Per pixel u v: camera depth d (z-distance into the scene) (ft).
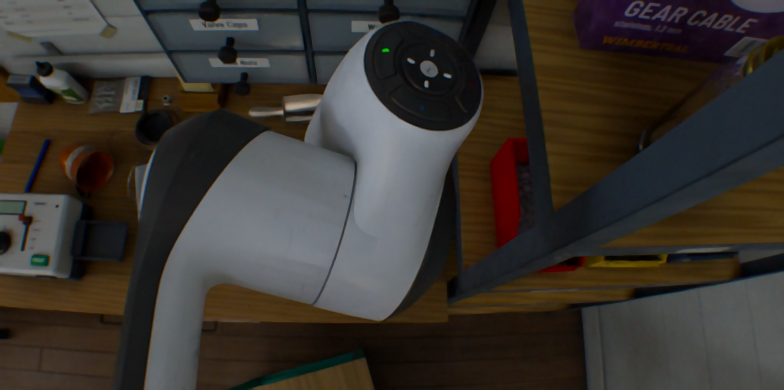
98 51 2.514
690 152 0.688
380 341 5.148
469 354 5.189
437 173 0.789
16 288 2.222
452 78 0.762
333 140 0.919
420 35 0.767
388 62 0.722
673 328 3.736
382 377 5.019
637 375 4.227
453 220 0.913
